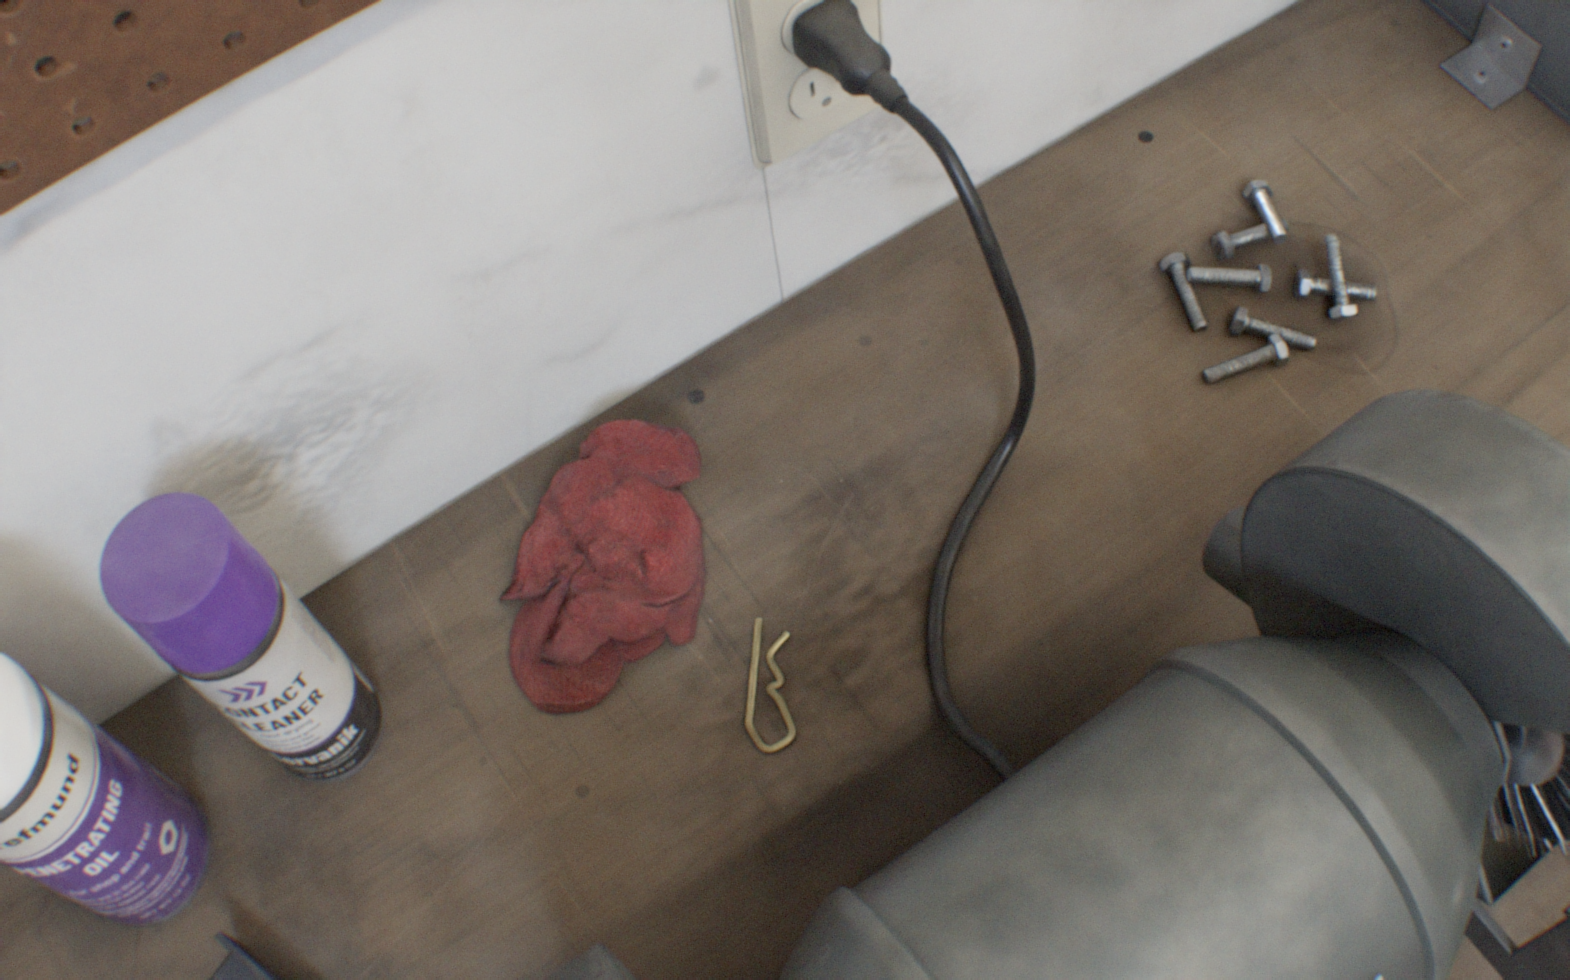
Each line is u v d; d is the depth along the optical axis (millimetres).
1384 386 709
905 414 709
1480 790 440
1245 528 532
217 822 614
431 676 648
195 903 595
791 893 596
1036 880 402
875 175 724
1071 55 751
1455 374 711
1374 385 709
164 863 567
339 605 666
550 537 665
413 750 630
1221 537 588
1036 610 656
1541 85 792
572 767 625
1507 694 436
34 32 376
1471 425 447
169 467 566
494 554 677
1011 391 713
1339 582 493
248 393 566
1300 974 391
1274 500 502
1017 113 760
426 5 490
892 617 657
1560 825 478
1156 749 425
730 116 629
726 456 700
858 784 619
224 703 541
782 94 628
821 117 656
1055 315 734
